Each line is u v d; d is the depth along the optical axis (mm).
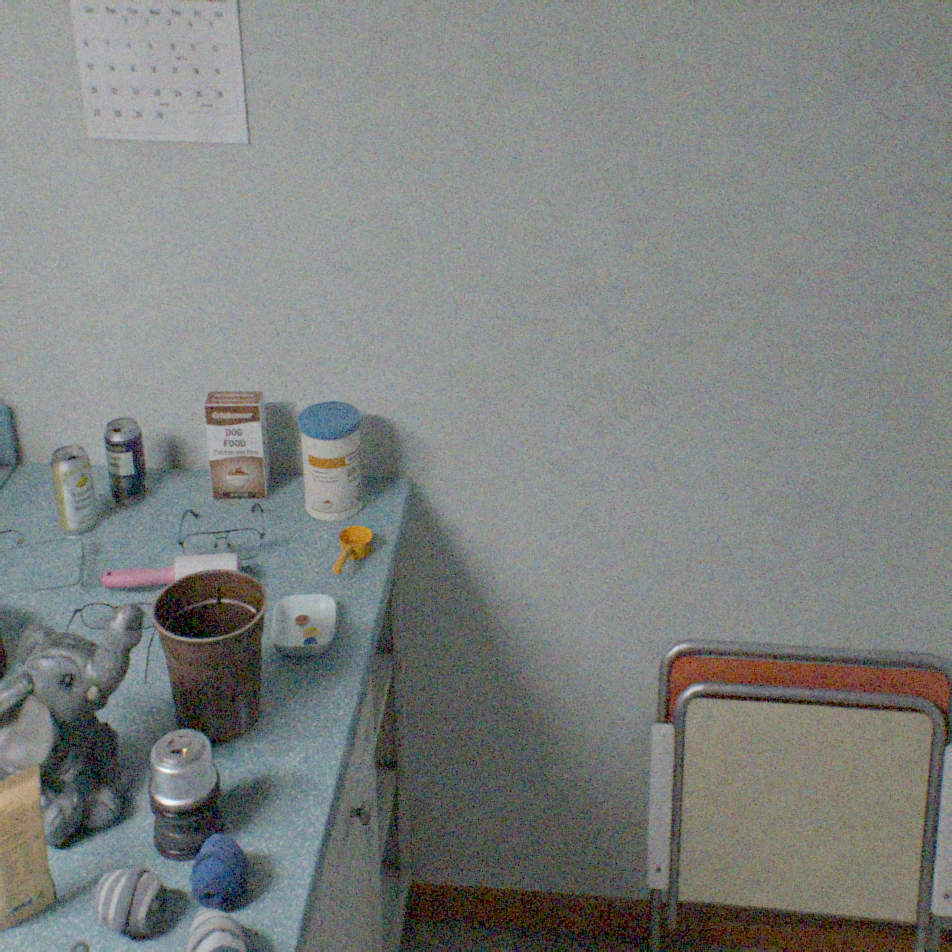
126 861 1796
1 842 1647
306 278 2473
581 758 2817
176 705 1979
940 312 2383
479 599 2696
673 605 2657
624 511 2589
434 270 2442
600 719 2776
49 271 2519
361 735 2127
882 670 2645
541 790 2858
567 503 2595
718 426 2503
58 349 2578
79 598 2281
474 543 2649
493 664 2751
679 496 2566
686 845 2759
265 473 2516
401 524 2465
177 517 2484
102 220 2471
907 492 2517
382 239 2430
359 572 2329
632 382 2487
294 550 2388
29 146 2433
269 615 2232
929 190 2306
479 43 2284
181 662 1916
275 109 2361
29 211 2479
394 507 2501
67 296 2535
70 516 2417
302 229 2438
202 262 2482
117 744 1916
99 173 2438
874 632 2635
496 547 2647
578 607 2680
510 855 2932
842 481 2521
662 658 2687
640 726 2772
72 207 2468
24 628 2216
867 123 2273
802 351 2433
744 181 2328
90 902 1742
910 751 2655
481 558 2660
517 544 2640
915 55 2227
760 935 2927
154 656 2148
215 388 2576
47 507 2519
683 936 2950
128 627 1742
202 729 1966
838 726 2657
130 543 2415
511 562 2657
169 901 1739
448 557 2667
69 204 2466
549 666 2740
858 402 2460
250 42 2322
